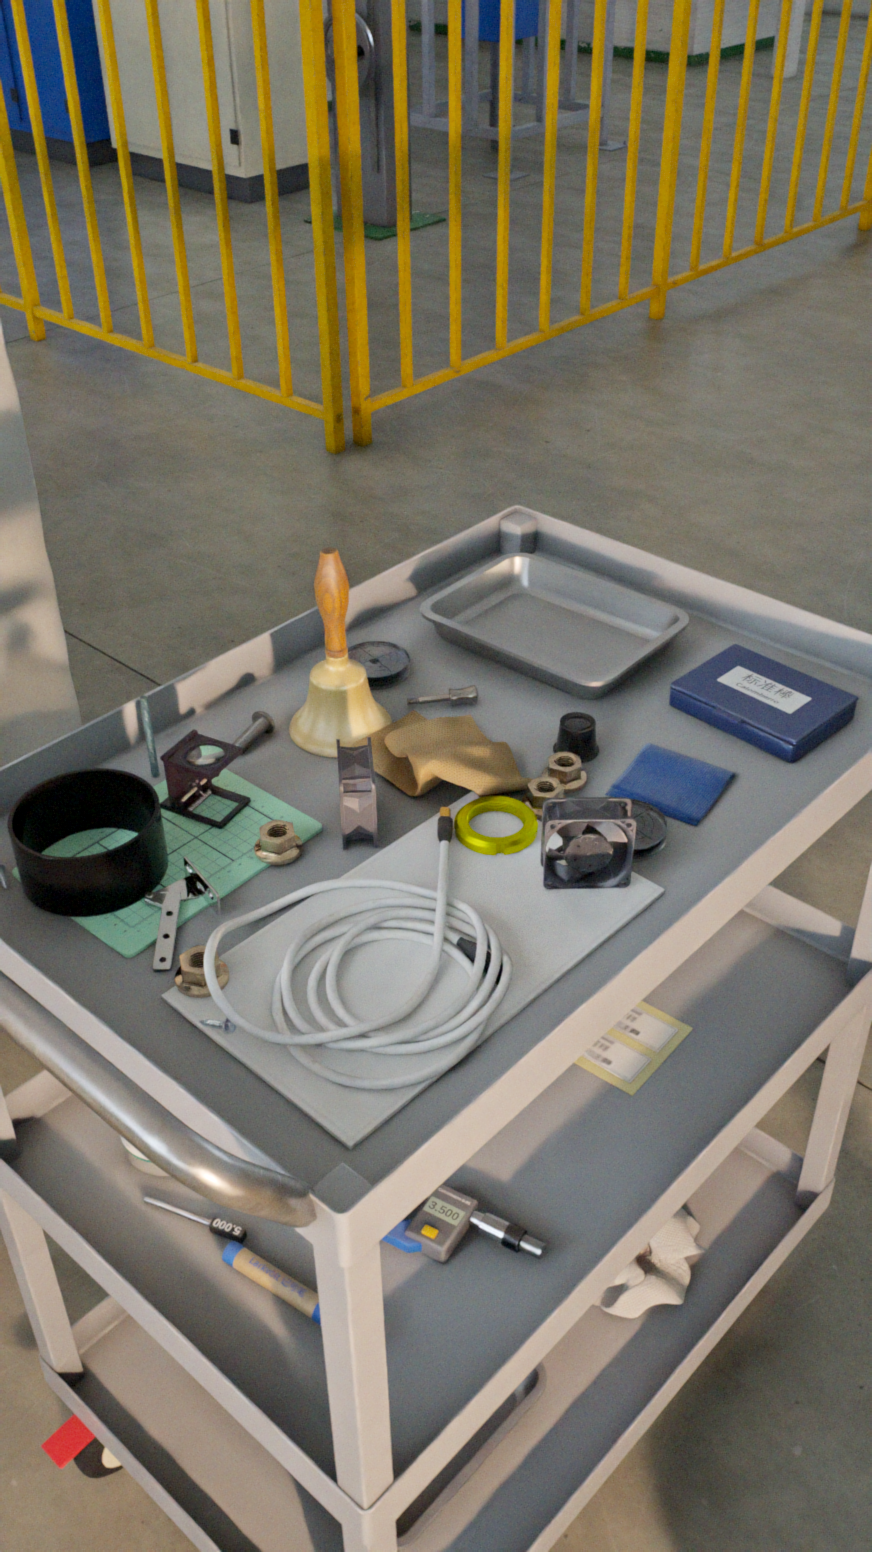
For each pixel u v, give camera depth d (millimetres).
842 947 1310
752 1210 1481
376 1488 865
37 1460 1406
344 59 2967
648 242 4925
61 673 1903
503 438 3515
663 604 1205
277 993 858
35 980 839
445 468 3371
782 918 1347
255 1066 818
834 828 2217
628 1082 1196
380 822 1011
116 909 930
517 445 3478
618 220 5167
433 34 5715
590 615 1247
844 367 3890
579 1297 1000
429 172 5816
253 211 5346
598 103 3644
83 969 891
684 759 1054
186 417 3659
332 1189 708
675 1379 1295
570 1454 1270
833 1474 1383
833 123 4557
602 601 1240
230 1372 986
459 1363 989
